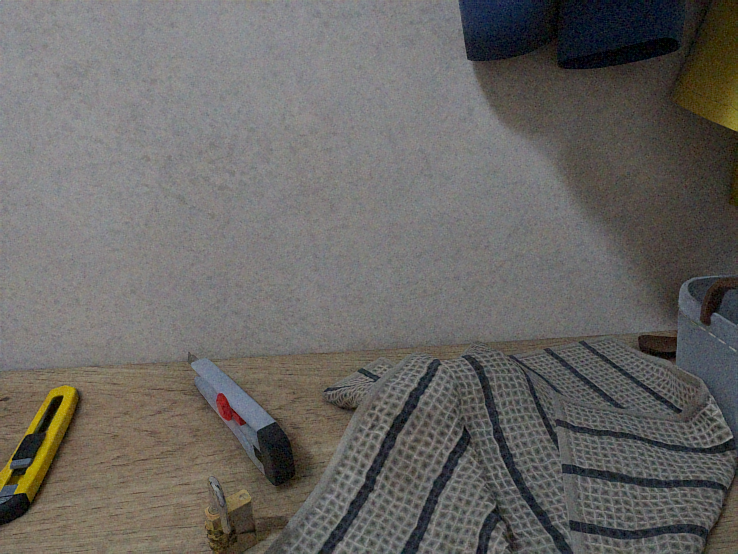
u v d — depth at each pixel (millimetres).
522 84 463
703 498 337
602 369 509
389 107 457
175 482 371
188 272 499
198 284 506
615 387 480
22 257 471
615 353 538
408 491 349
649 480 362
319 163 470
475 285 547
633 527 327
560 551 315
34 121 424
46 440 393
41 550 315
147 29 406
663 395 466
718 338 390
